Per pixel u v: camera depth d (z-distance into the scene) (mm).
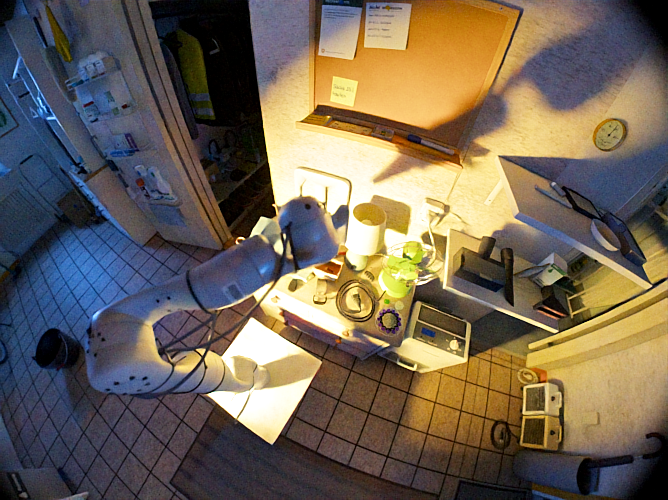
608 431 456
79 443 738
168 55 760
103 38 498
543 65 262
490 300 531
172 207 1290
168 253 1746
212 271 233
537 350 1233
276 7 398
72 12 373
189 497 711
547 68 261
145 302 222
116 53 560
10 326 1073
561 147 349
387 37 370
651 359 403
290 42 466
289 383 771
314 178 799
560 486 450
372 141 512
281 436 986
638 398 389
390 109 505
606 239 274
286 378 782
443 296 1015
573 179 375
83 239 1818
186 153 1133
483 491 715
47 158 1604
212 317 267
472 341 1328
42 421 730
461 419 1013
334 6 355
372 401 1122
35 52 476
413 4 296
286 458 911
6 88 854
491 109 390
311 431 1014
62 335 991
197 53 903
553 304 470
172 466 806
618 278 993
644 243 862
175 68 824
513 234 590
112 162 1084
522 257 628
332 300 832
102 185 1244
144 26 564
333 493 796
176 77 860
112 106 733
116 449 789
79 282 1487
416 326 904
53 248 1717
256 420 675
